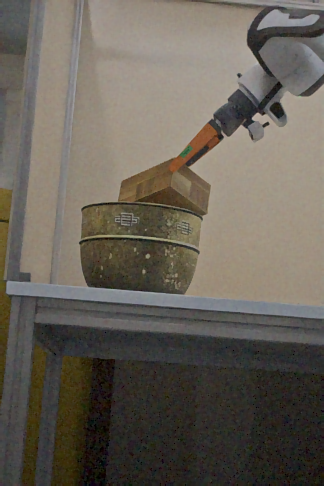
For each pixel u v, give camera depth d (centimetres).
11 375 174.4
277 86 204.5
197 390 344.9
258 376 346.7
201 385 345.3
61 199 292.3
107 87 300.0
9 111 586.2
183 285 208.0
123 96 299.9
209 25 305.1
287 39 188.5
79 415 400.9
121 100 299.7
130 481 339.1
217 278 293.1
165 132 299.0
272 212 297.3
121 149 297.3
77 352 282.0
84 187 294.8
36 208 223.6
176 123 299.7
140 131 298.6
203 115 300.6
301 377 347.4
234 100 207.3
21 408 173.7
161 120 299.5
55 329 239.6
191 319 178.6
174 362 283.3
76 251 291.7
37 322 176.2
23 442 173.0
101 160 296.4
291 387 346.7
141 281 202.3
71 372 400.6
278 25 190.4
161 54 302.7
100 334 255.4
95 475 337.1
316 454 343.5
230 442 342.7
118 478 339.0
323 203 298.7
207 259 293.8
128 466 339.8
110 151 297.0
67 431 396.7
